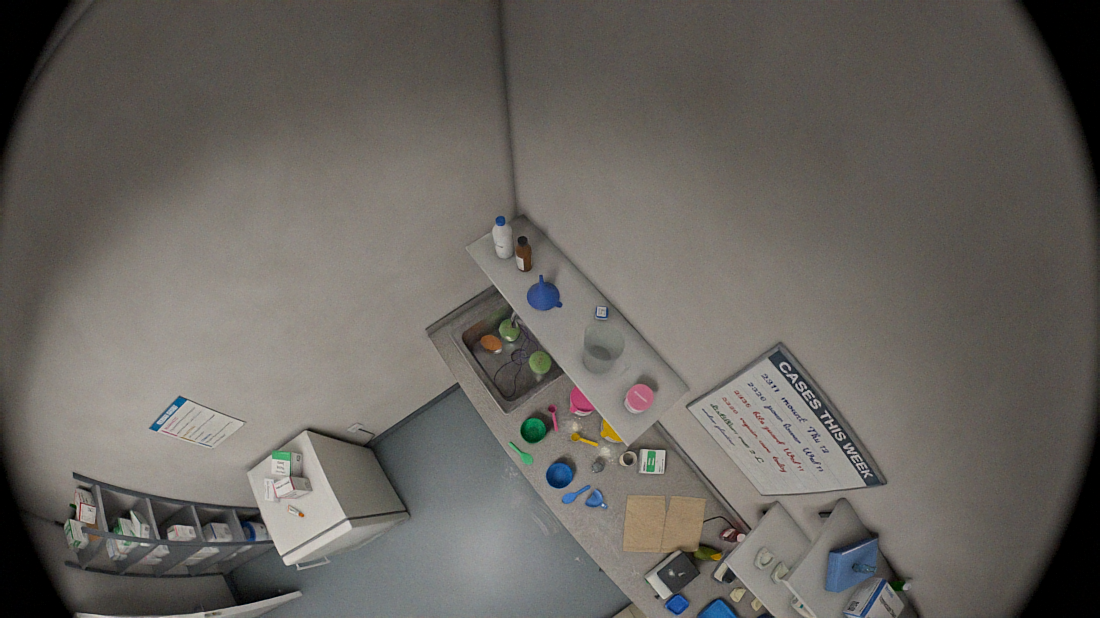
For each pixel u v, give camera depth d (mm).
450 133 955
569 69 685
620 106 644
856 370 472
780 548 816
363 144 794
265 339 991
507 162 1201
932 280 277
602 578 1841
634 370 1099
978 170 149
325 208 852
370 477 1873
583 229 1085
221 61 370
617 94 628
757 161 466
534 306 1201
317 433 1649
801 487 744
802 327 557
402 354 1684
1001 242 147
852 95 268
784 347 618
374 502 1683
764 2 279
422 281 1390
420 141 909
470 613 1707
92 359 395
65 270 234
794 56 303
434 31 665
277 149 627
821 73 287
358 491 1601
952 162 183
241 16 330
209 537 1175
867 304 404
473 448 2276
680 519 1277
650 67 519
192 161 465
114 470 560
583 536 1264
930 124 188
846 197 361
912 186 256
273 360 1082
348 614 1601
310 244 896
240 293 804
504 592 1795
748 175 498
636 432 1005
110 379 482
